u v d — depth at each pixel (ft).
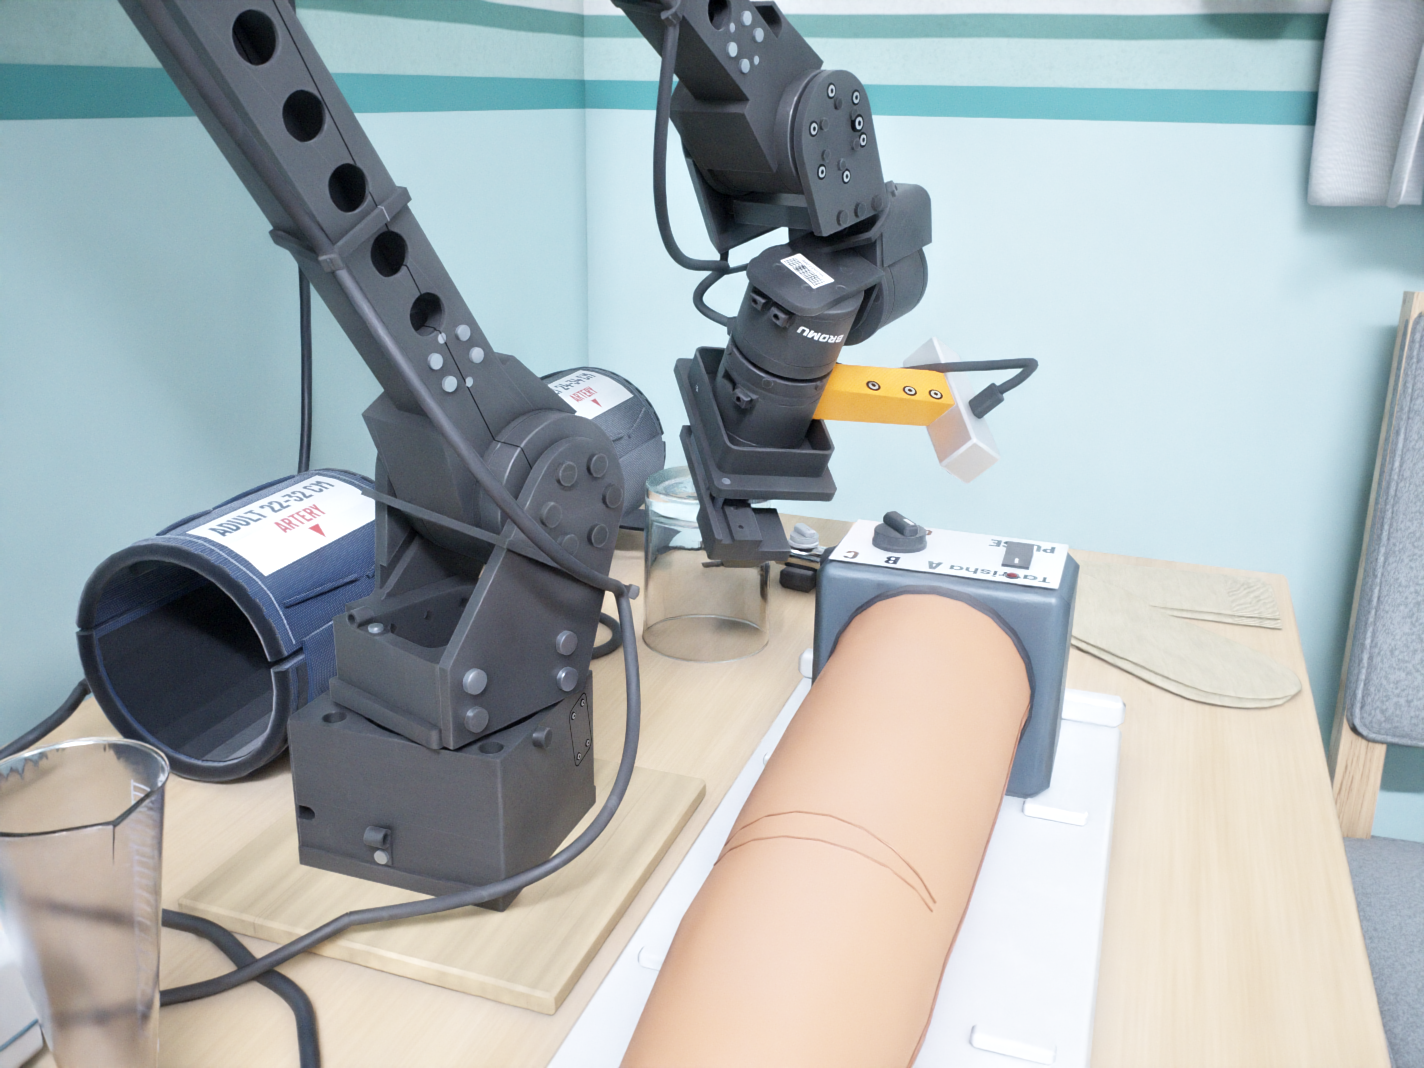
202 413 2.579
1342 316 3.528
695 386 2.346
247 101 1.289
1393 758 3.841
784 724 2.139
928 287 3.874
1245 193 3.515
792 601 2.776
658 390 4.268
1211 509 3.797
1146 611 2.715
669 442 4.312
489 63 3.473
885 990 1.129
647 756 2.123
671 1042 1.033
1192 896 1.777
